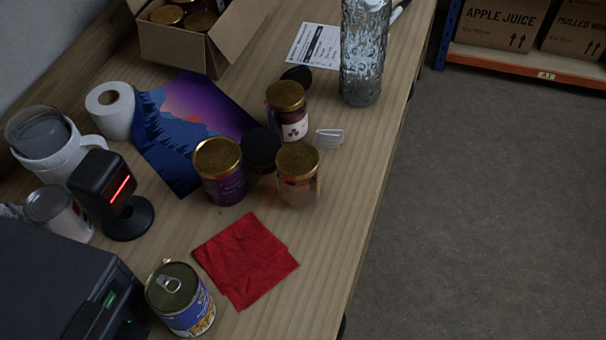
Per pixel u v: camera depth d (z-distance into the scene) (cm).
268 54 103.2
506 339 149.9
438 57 219.6
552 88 215.4
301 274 71.8
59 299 54.3
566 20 197.3
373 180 81.6
